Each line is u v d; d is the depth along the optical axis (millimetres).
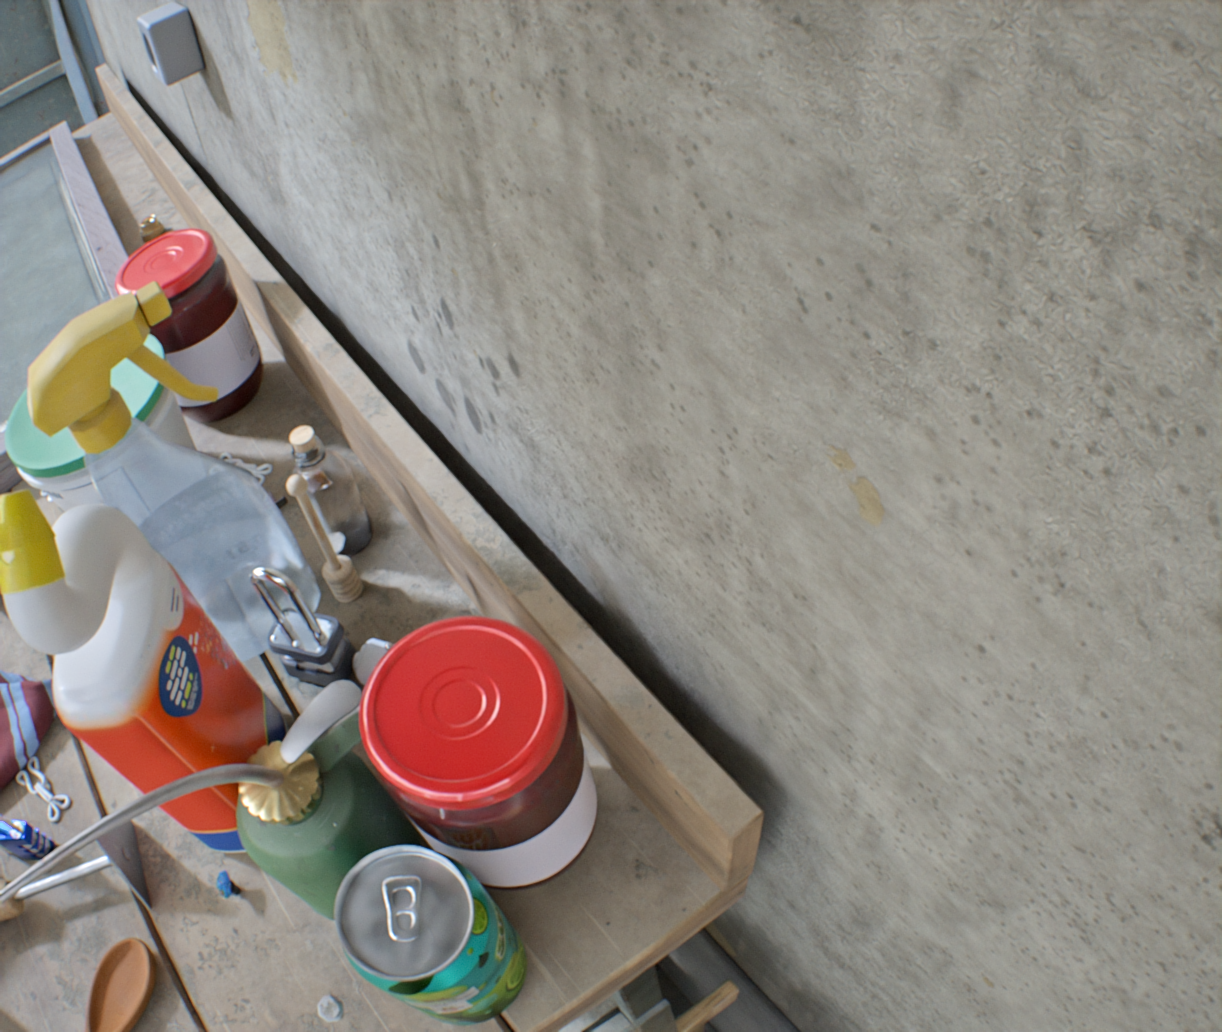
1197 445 137
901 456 214
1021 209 145
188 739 384
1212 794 170
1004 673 222
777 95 179
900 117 156
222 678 430
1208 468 137
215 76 617
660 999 862
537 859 403
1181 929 199
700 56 191
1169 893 198
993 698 231
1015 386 170
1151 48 103
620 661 433
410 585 583
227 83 593
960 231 160
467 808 345
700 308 254
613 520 403
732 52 182
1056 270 146
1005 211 148
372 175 425
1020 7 119
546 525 492
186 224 926
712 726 443
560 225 295
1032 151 135
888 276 185
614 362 318
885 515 233
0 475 665
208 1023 404
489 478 538
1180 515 148
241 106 590
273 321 683
